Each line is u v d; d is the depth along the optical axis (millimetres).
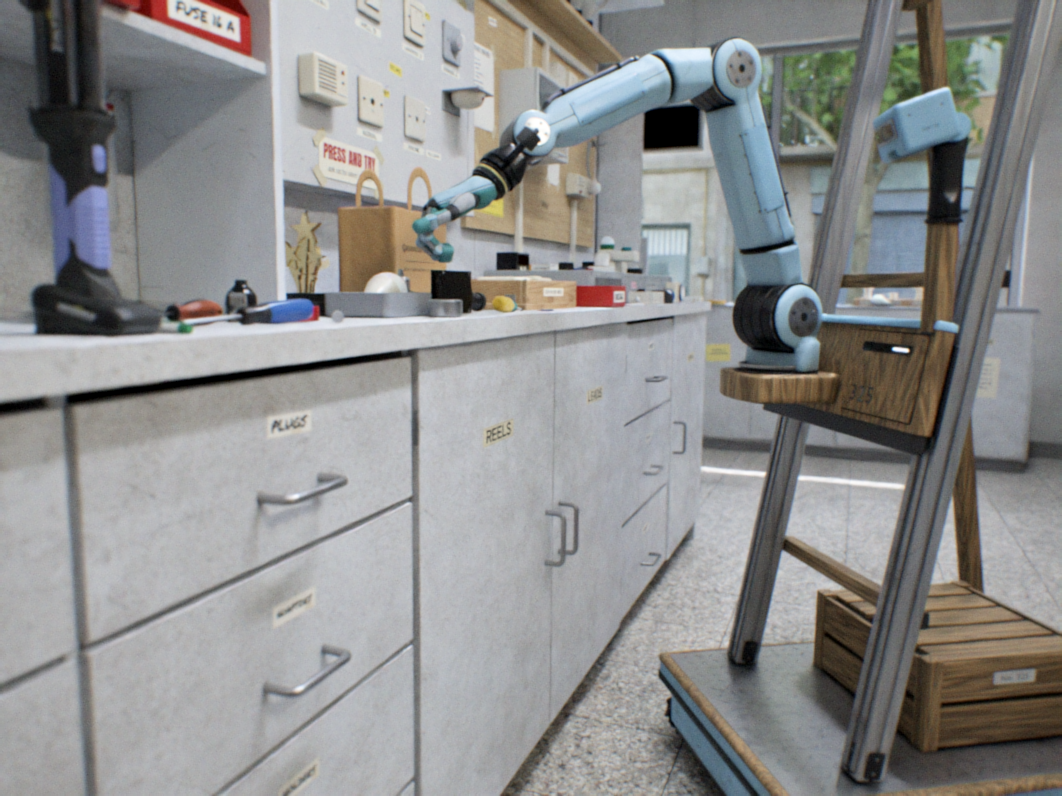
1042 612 2453
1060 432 4717
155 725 684
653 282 2739
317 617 888
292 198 1518
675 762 1659
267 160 1091
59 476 588
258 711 805
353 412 930
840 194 1620
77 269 676
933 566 1273
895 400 1285
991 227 1220
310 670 881
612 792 1559
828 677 1657
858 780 1296
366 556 972
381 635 1014
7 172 1011
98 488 619
